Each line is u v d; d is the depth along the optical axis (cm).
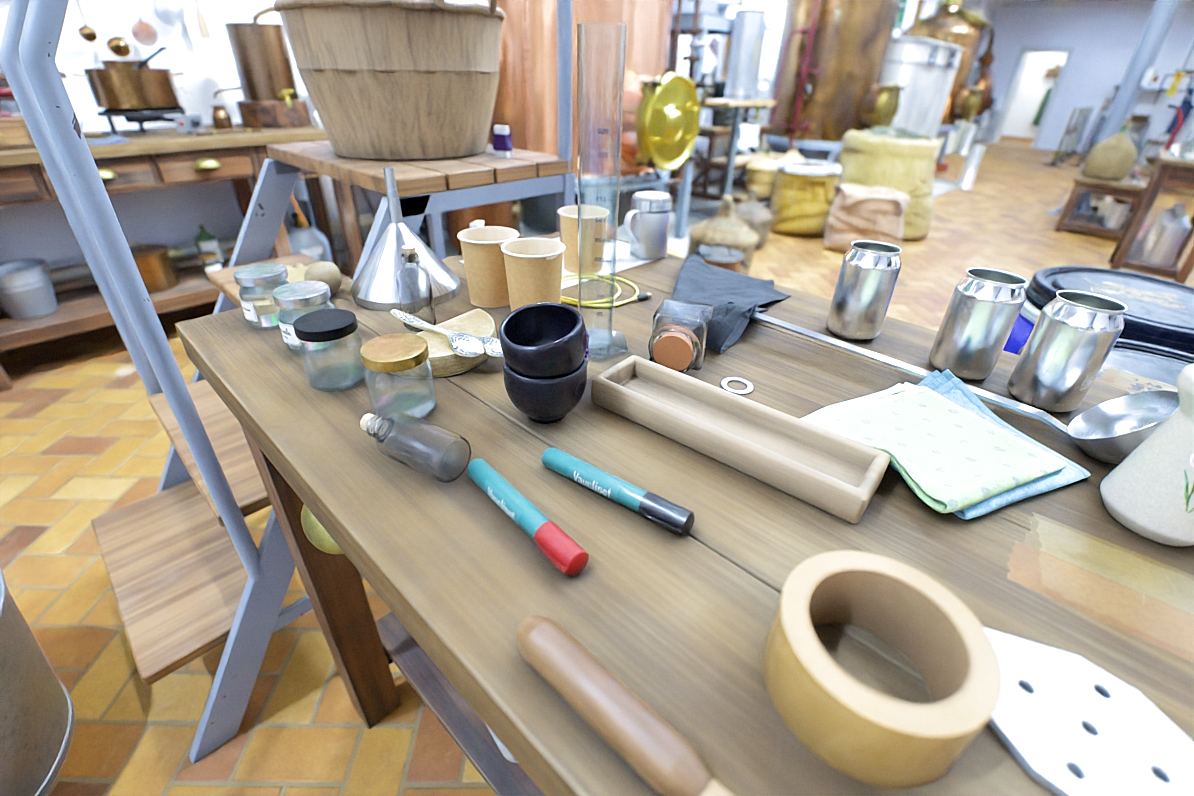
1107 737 26.1
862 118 518.2
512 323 47.7
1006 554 37.4
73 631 123.0
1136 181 483.9
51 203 245.1
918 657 29.6
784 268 376.1
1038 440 49.7
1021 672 29.1
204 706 110.1
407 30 90.0
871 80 504.2
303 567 82.6
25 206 239.0
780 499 41.8
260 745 104.2
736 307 67.1
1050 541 38.4
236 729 105.0
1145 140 1133.1
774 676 27.8
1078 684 28.5
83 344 247.8
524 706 27.6
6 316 219.9
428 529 37.9
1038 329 52.4
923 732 22.3
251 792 97.1
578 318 45.7
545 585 34.2
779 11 606.9
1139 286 117.1
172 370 74.3
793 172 425.4
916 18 651.7
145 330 70.3
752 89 384.0
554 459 42.8
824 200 433.7
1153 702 28.3
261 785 98.3
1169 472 36.8
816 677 24.4
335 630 91.2
